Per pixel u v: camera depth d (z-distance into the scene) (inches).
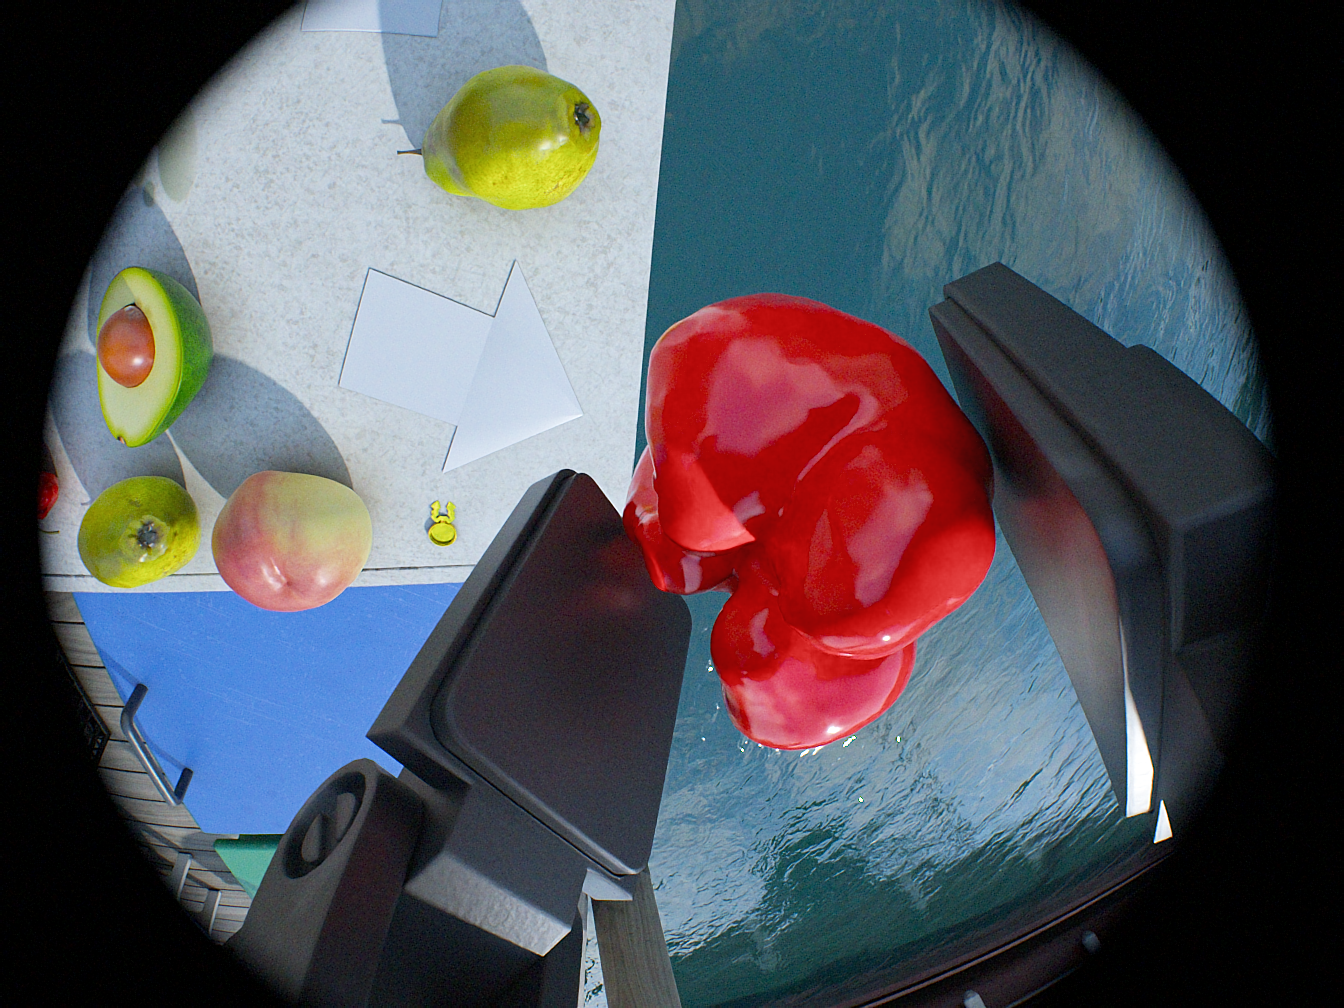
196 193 9.10
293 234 10.02
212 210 9.36
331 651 20.35
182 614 18.07
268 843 25.45
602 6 9.36
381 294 10.96
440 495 13.49
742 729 2.11
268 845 25.38
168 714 19.94
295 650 19.95
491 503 13.93
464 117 7.84
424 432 12.64
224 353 10.70
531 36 9.36
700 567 2.03
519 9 9.07
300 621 19.41
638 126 10.61
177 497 10.57
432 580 14.60
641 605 2.73
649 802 2.24
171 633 18.30
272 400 11.43
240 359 10.85
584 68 9.86
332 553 10.91
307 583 10.77
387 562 14.03
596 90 10.10
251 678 20.08
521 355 12.29
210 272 9.89
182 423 11.10
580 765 1.98
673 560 2.03
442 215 10.58
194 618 18.27
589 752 2.05
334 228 10.17
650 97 10.38
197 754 21.27
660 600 2.92
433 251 10.86
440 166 9.01
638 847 2.08
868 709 1.98
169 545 10.08
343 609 19.60
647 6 9.52
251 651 19.50
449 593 20.35
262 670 20.02
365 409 12.06
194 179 8.96
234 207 9.46
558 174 8.74
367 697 21.84
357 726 22.48
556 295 11.88
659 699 2.58
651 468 2.71
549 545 2.28
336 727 22.25
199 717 20.37
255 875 26.18
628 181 11.09
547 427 13.25
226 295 10.19
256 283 10.25
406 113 9.52
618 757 2.18
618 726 2.25
